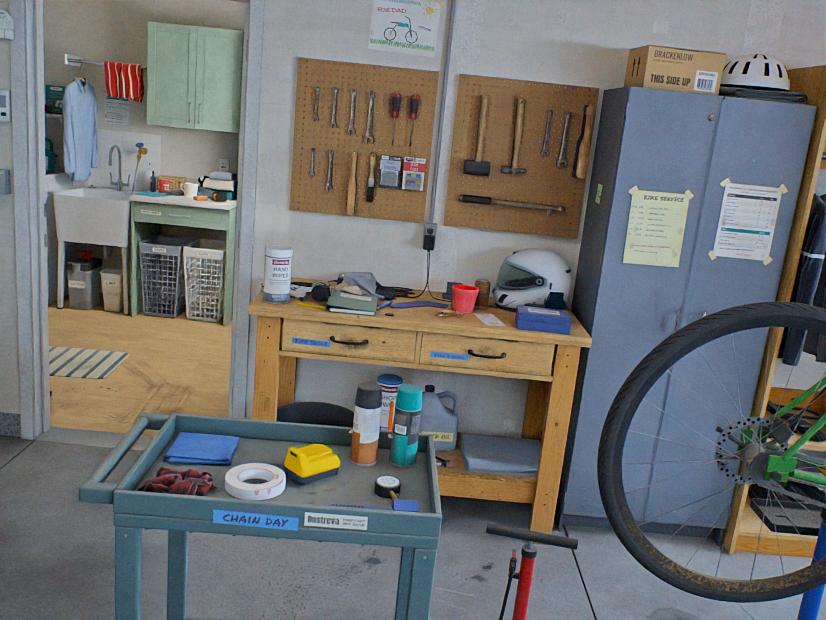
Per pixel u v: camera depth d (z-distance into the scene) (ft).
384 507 5.579
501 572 9.479
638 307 9.744
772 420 5.405
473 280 11.078
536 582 9.343
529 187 10.668
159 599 8.316
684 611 9.056
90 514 9.825
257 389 9.699
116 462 5.599
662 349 5.073
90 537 9.325
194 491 5.326
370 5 10.182
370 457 6.189
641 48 9.505
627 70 9.945
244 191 10.739
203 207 17.743
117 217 17.927
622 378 9.977
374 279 10.752
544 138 10.503
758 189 9.368
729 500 10.389
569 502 10.413
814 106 9.130
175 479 5.460
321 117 10.458
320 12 10.207
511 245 10.950
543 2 10.157
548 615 8.727
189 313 18.917
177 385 14.478
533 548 6.618
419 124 10.472
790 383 11.424
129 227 18.097
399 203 10.735
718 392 10.014
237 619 8.125
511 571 6.528
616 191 9.391
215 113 18.231
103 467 5.428
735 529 10.346
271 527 5.186
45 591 8.250
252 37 10.240
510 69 10.366
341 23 10.239
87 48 18.904
